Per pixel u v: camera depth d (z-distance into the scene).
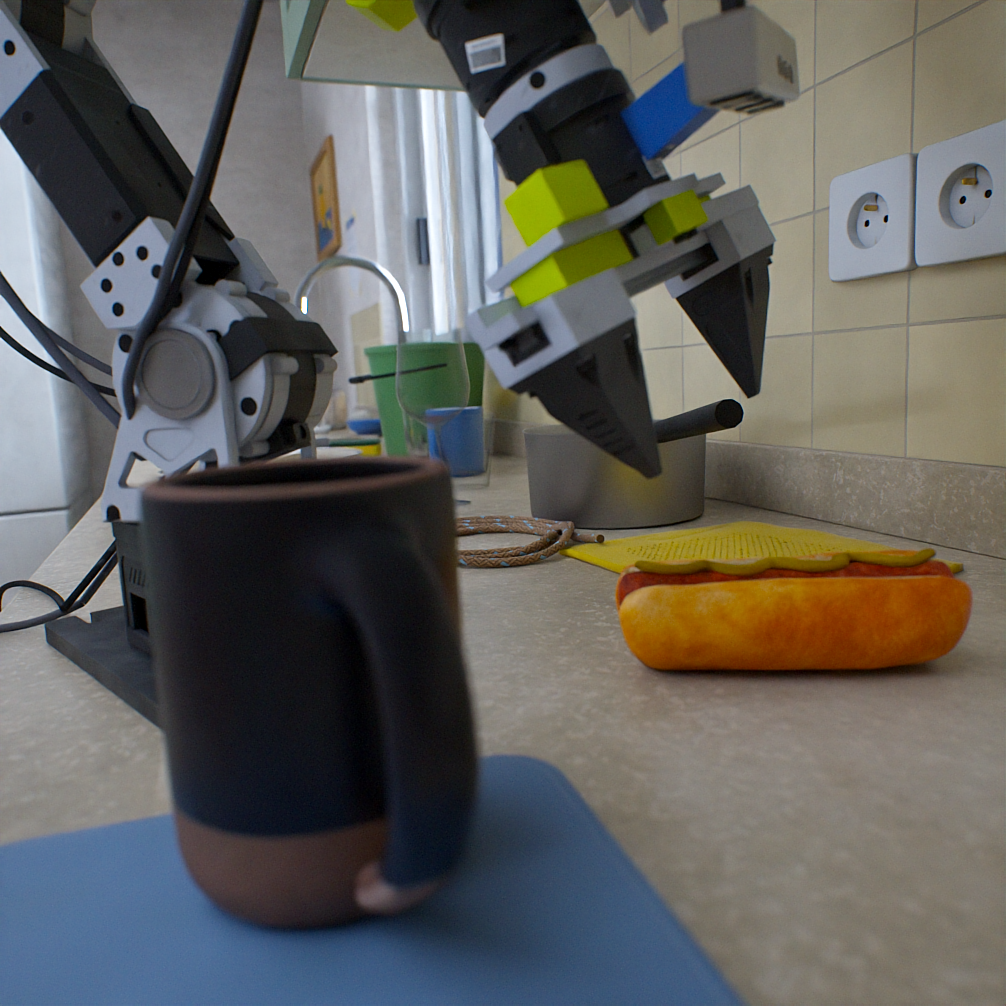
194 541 0.190
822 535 0.624
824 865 0.231
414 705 0.162
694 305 0.405
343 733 0.195
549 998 0.182
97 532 0.841
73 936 0.211
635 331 0.315
